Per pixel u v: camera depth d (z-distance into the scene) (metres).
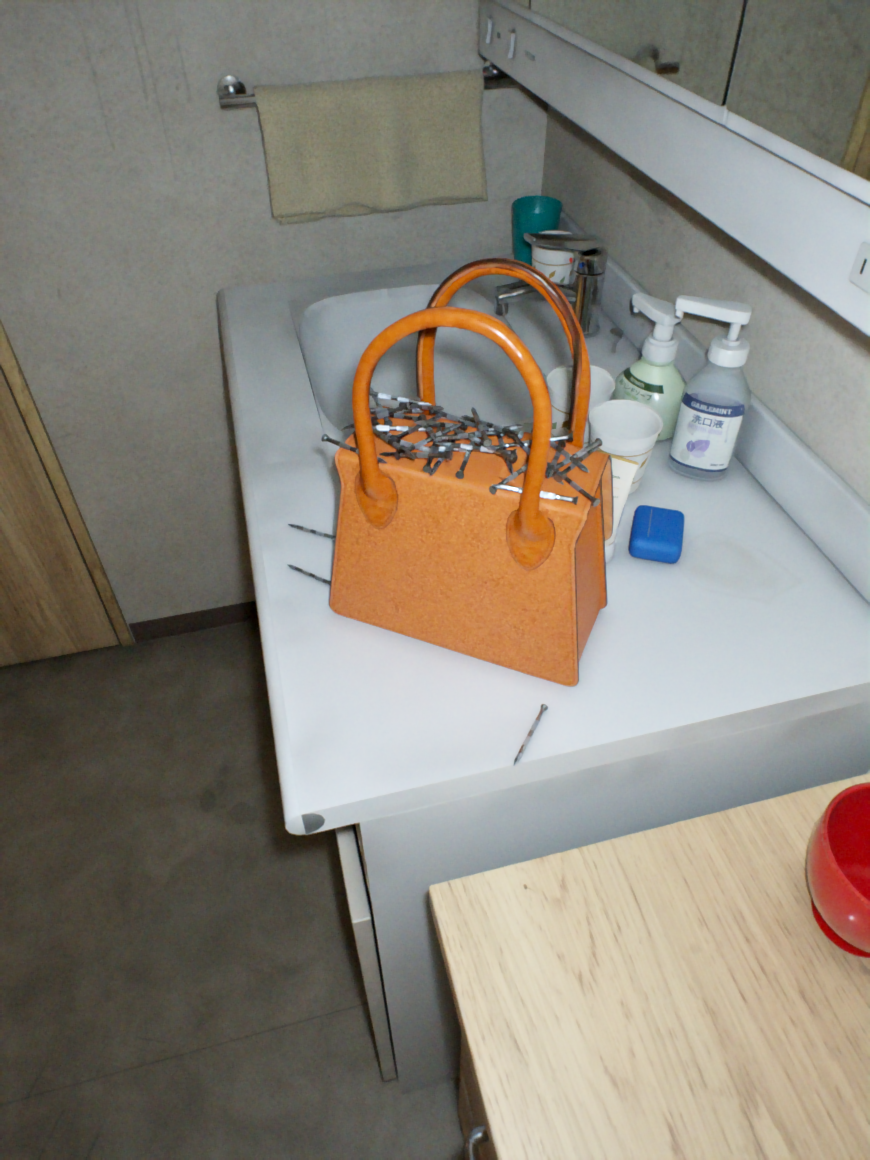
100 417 1.372
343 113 1.076
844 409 0.711
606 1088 0.483
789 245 0.536
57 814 1.446
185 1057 1.160
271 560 0.757
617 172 1.038
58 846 1.401
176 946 1.275
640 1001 0.518
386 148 1.104
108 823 1.432
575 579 0.573
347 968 1.247
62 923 1.303
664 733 0.616
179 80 1.074
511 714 0.624
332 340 1.202
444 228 1.300
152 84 1.070
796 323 0.752
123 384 1.342
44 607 1.610
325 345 1.198
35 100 1.049
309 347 1.162
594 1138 0.465
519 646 0.637
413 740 0.608
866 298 0.478
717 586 0.724
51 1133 1.095
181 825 1.428
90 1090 1.132
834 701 0.651
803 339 0.747
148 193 1.157
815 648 0.669
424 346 0.598
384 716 0.624
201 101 1.097
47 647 1.683
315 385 1.166
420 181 1.164
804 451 0.756
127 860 1.381
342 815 0.579
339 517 0.631
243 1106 1.115
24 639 1.653
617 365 1.015
